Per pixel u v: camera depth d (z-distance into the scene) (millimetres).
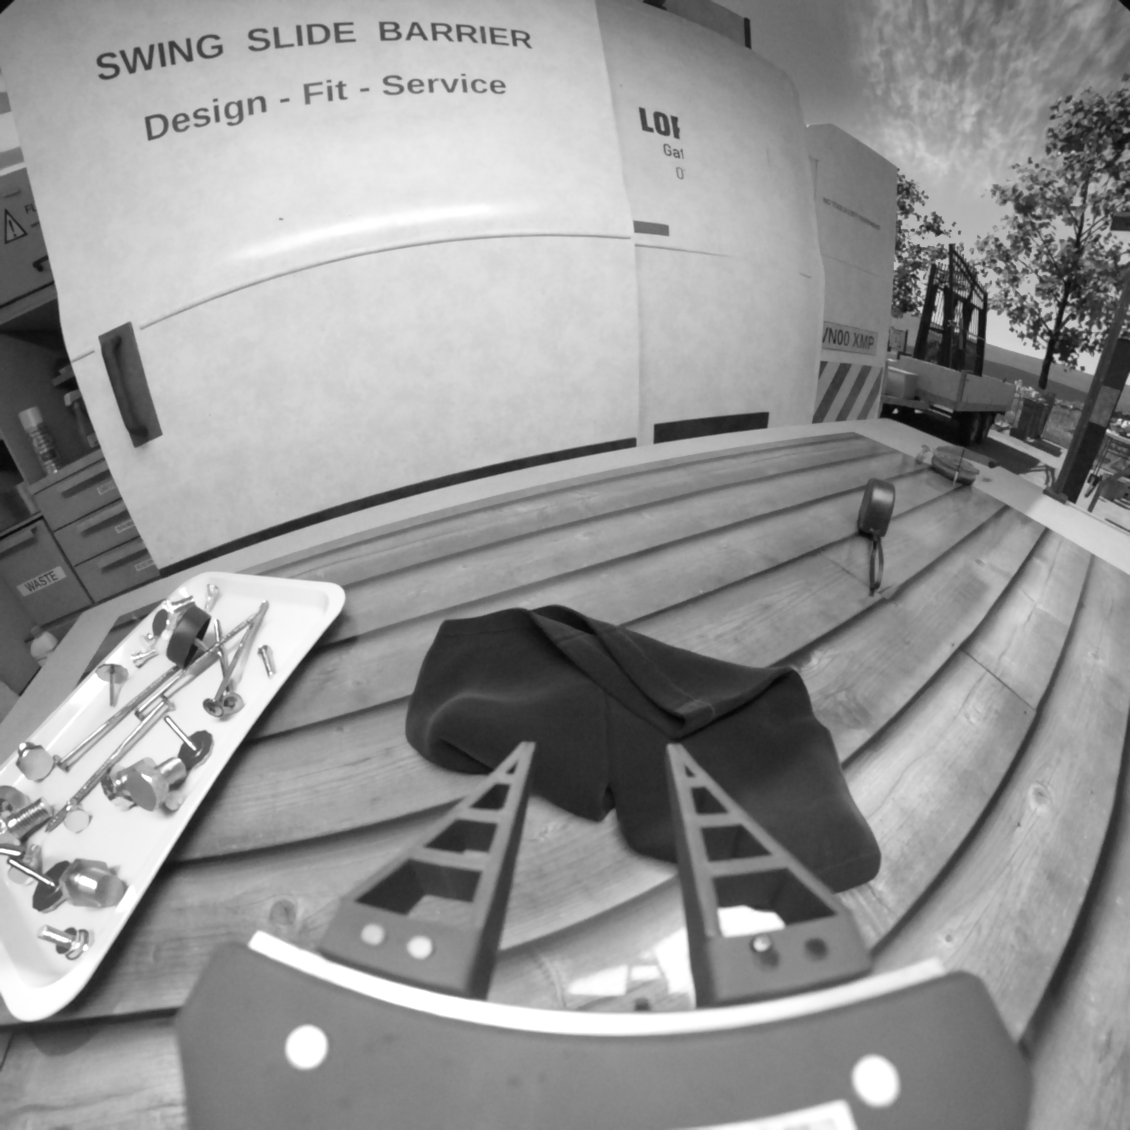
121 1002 80
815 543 407
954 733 200
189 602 359
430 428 700
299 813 198
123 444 443
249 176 351
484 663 295
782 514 463
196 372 462
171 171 287
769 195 747
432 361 636
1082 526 417
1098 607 257
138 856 146
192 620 279
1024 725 185
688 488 532
